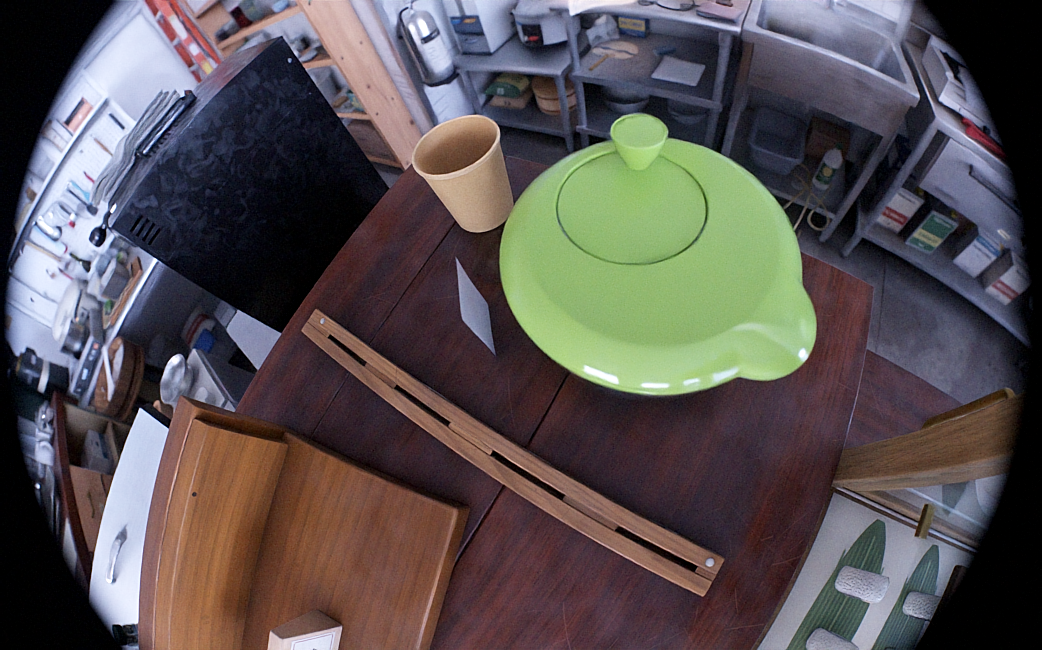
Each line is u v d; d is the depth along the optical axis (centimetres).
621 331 24.2
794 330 22.0
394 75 171.2
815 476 29.1
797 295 22.7
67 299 100.9
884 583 22.9
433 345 45.8
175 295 182.6
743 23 93.1
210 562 27.9
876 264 131.2
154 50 178.9
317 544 34.1
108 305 109.8
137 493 42.3
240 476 33.1
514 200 52.8
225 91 45.3
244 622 30.8
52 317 106.5
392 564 31.8
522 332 43.7
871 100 77.3
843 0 80.8
